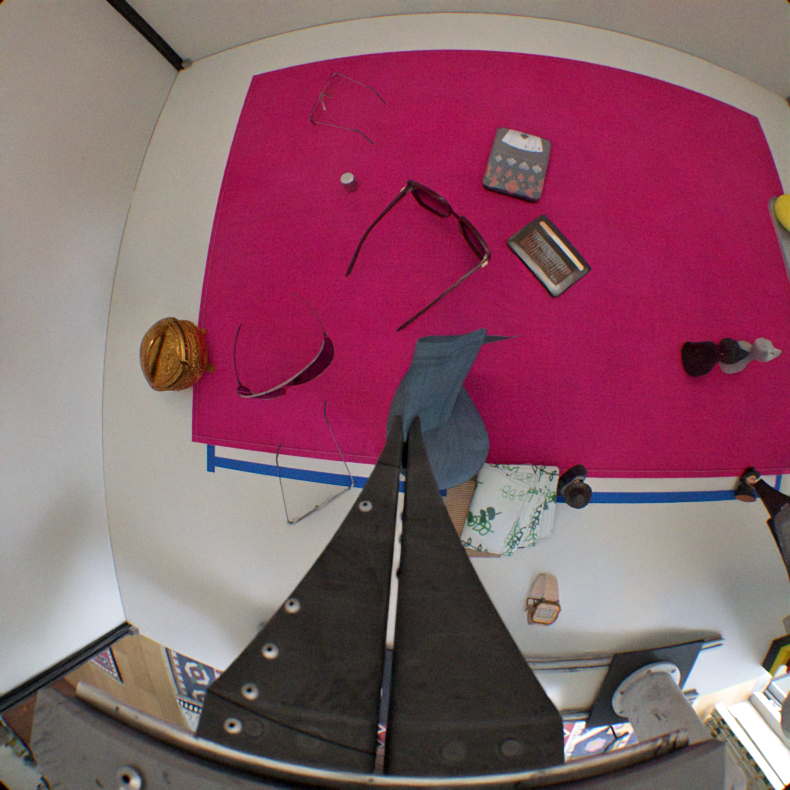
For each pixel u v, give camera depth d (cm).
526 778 5.1
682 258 44.0
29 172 34.1
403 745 5.4
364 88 51.7
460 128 49.2
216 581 55.6
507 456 48.4
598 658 44.9
